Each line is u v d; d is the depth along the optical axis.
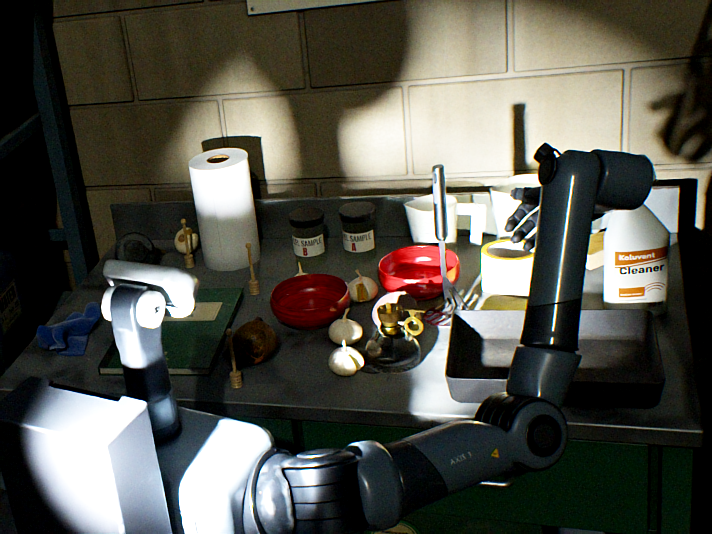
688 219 2.107
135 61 2.388
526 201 1.609
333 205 2.284
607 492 1.632
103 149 2.518
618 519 1.645
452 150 2.212
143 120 2.445
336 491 1.285
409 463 1.327
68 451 1.199
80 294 2.298
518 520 1.711
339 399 1.755
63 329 2.071
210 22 2.283
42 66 2.365
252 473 1.325
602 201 1.430
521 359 1.414
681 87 2.008
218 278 2.243
